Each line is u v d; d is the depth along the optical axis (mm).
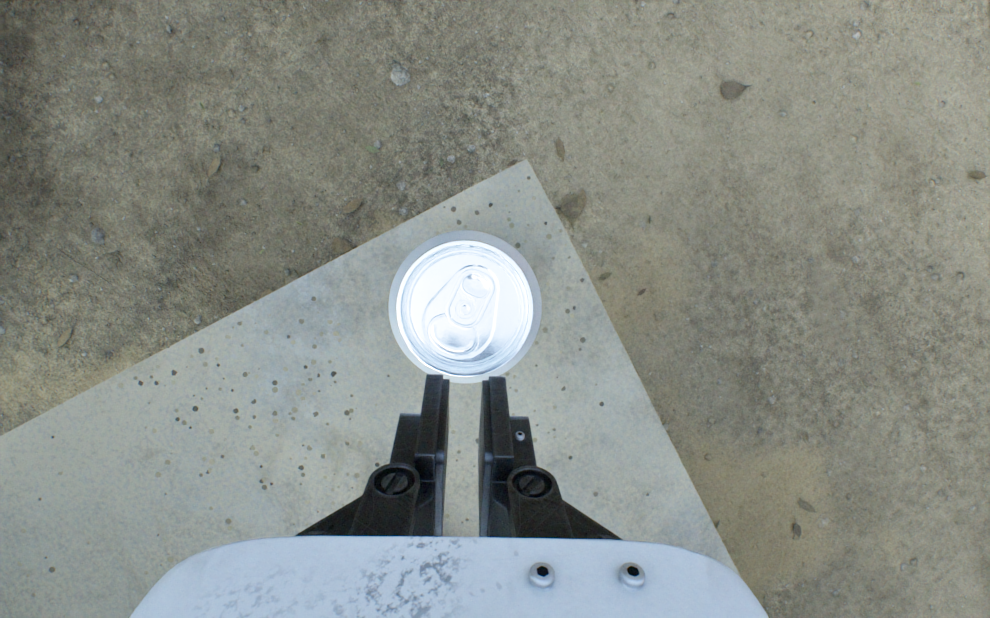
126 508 367
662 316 1191
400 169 1143
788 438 1227
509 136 1148
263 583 80
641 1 1136
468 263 213
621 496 382
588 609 79
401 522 110
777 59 1161
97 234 1123
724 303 1196
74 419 362
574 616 77
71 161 1116
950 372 1234
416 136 1139
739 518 1237
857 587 1263
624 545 90
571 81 1142
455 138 1142
